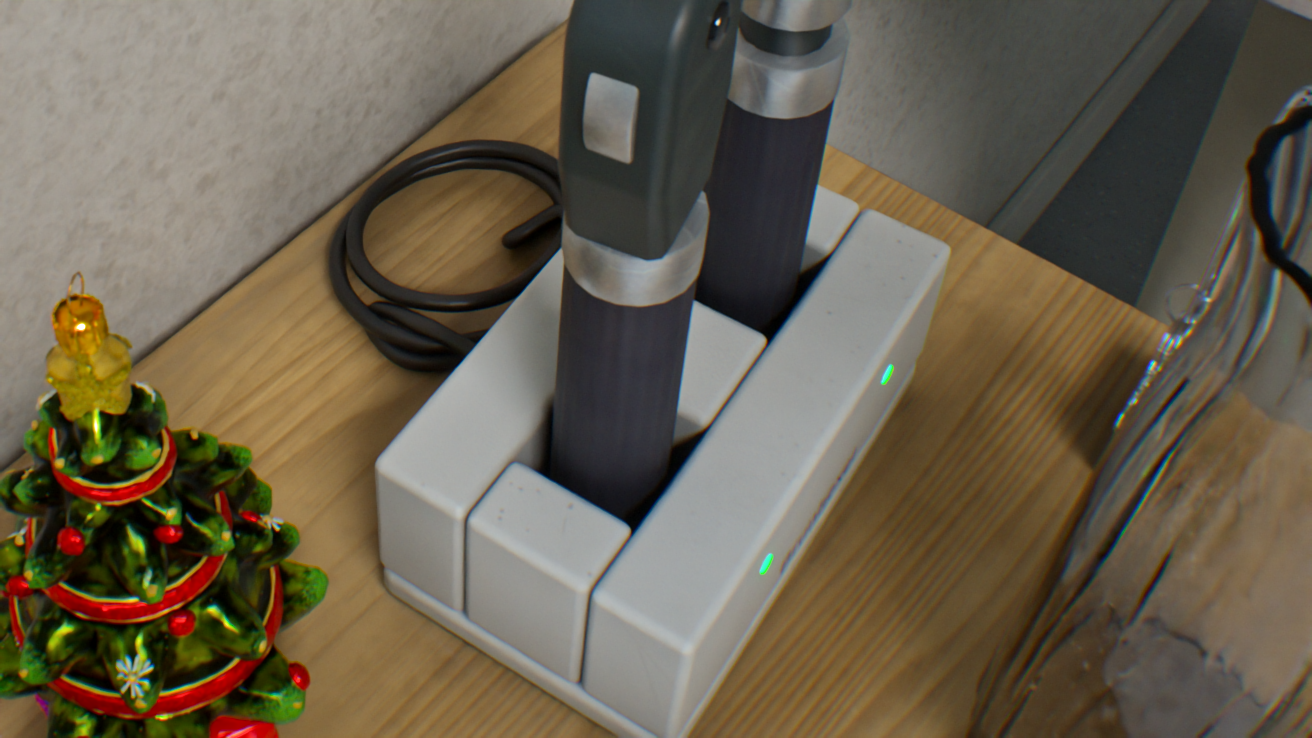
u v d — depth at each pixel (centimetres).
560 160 33.9
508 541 40.2
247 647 38.2
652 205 33.5
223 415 50.6
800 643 44.3
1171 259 91.7
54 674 37.7
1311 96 39.6
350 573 46.4
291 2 52.8
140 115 49.6
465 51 62.3
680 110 32.0
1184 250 90.4
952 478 48.0
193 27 49.7
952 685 43.2
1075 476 47.8
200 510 37.1
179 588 37.4
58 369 34.5
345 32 55.8
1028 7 121.6
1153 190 154.7
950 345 51.6
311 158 57.6
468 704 43.4
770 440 42.0
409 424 42.8
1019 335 51.7
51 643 37.4
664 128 32.0
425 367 51.3
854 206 47.9
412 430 42.6
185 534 36.9
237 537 39.2
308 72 55.2
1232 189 86.0
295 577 41.9
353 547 47.1
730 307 45.6
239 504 41.1
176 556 37.4
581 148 33.3
